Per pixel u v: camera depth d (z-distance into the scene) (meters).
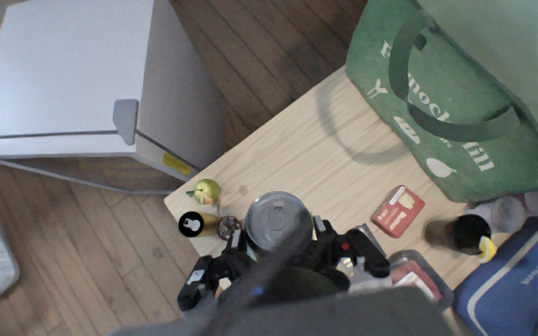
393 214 0.636
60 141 0.661
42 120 0.676
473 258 0.643
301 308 0.083
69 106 0.674
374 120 0.715
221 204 0.712
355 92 0.731
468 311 0.549
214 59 1.609
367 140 0.708
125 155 0.675
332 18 1.593
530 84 0.506
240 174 0.721
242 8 1.650
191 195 0.672
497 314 0.462
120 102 0.652
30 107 0.685
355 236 0.224
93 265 1.476
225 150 1.518
